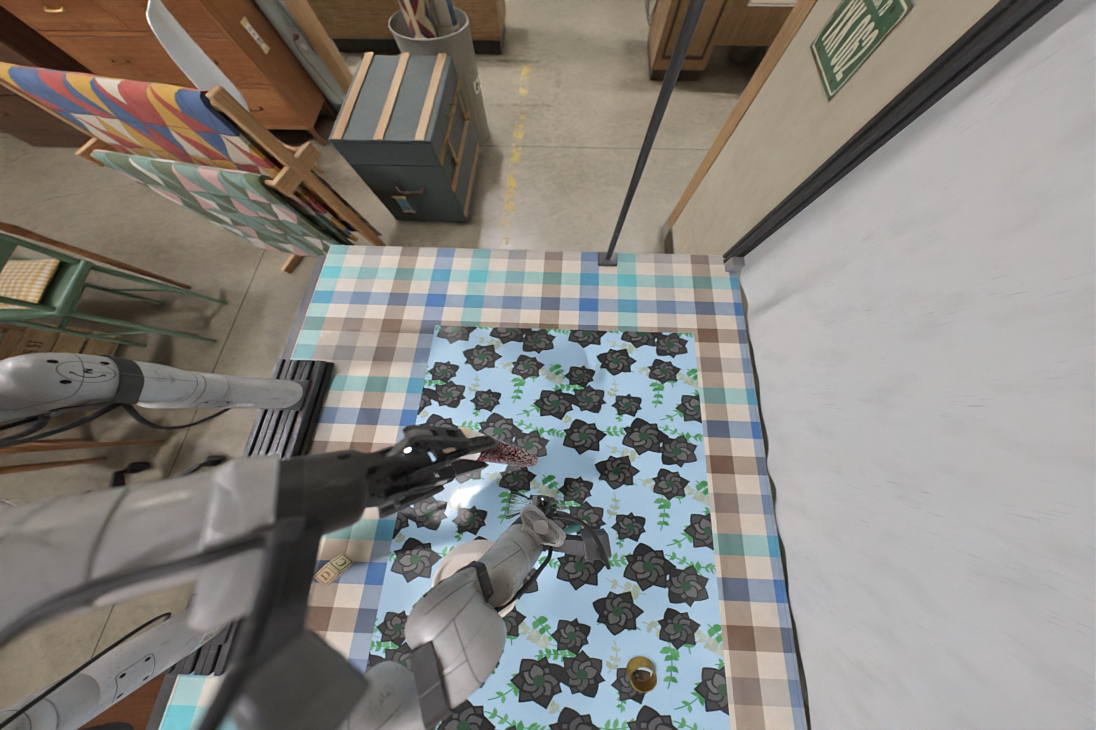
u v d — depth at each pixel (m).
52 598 0.089
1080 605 0.245
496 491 0.586
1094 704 0.235
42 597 0.095
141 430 1.313
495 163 1.799
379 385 0.655
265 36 1.442
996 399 0.297
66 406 0.327
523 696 0.489
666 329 0.694
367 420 0.631
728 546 0.556
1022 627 0.270
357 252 0.765
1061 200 0.266
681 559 0.549
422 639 0.222
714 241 1.080
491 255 0.760
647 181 1.749
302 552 0.136
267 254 1.600
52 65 1.419
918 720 0.343
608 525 0.567
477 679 0.210
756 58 2.100
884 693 0.378
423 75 1.269
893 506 0.378
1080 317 0.253
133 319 1.483
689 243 1.294
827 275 0.496
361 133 1.162
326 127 1.902
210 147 0.814
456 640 0.222
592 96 1.983
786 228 0.603
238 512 0.110
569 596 0.532
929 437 0.351
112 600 0.109
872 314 0.423
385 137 1.154
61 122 1.677
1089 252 0.251
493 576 0.303
